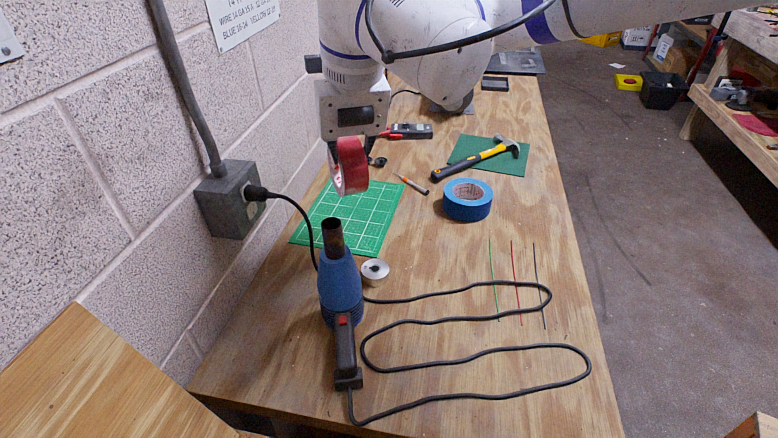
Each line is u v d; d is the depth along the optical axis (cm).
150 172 55.0
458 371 68.1
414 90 165.1
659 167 281.2
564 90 392.0
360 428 61.6
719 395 154.8
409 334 74.0
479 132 135.3
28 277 40.4
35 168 39.8
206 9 62.5
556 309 77.7
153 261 57.4
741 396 154.3
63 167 42.7
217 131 68.9
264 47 81.2
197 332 69.9
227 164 70.0
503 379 66.8
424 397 64.1
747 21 246.6
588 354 70.1
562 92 388.2
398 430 60.8
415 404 63.2
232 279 79.4
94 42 44.5
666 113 347.9
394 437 61.1
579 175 275.3
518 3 46.7
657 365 165.0
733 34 258.4
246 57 75.1
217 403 67.0
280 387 66.5
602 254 215.5
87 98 44.5
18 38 37.0
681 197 253.6
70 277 44.9
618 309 187.2
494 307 78.4
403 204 104.8
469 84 47.2
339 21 49.8
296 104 100.0
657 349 170.7
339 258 65.7
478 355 69.7
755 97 254.2
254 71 78.9
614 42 500.3
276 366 69.4
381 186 110.9
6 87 36.5
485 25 42.2
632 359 167.3
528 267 86.5
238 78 73.3
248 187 67.9
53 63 40.4
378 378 67.4
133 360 47.6
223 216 66.6
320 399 64.7
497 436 59.8
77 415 41.4
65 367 41.3
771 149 218.9
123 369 46.4
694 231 228.5
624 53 475.9
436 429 60.8
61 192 42.8
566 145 307.9
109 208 49.0
